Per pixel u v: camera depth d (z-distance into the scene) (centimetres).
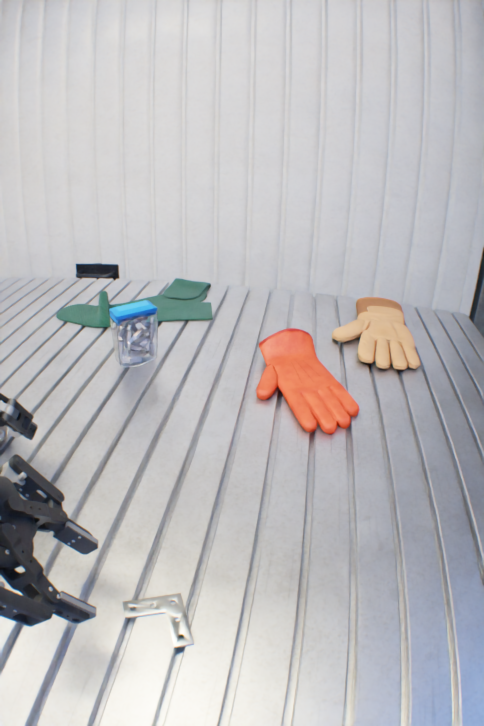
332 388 70.2
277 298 106.3
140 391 71.2
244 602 40.9
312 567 43.3
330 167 106.3
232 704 30.2
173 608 38.5
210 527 49.6
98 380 73.8
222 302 106.5
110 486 53.0
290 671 33.9
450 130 92.2
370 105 94.5
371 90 92.0
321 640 35.6
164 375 75.5
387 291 121.0
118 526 49.1
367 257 117.2
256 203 115.8
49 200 125.4
